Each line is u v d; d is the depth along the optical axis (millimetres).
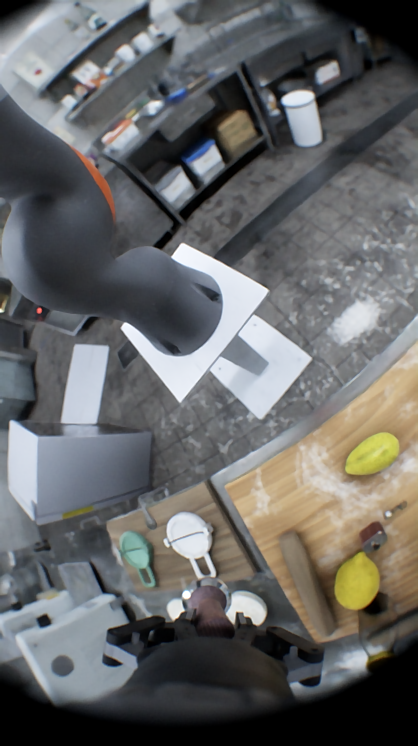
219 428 1308
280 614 256
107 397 1926
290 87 1226
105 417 1889
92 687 177
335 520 261
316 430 324
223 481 415
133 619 417
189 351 539
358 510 246
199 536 384
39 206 219
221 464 1244
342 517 257
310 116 1039
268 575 304
